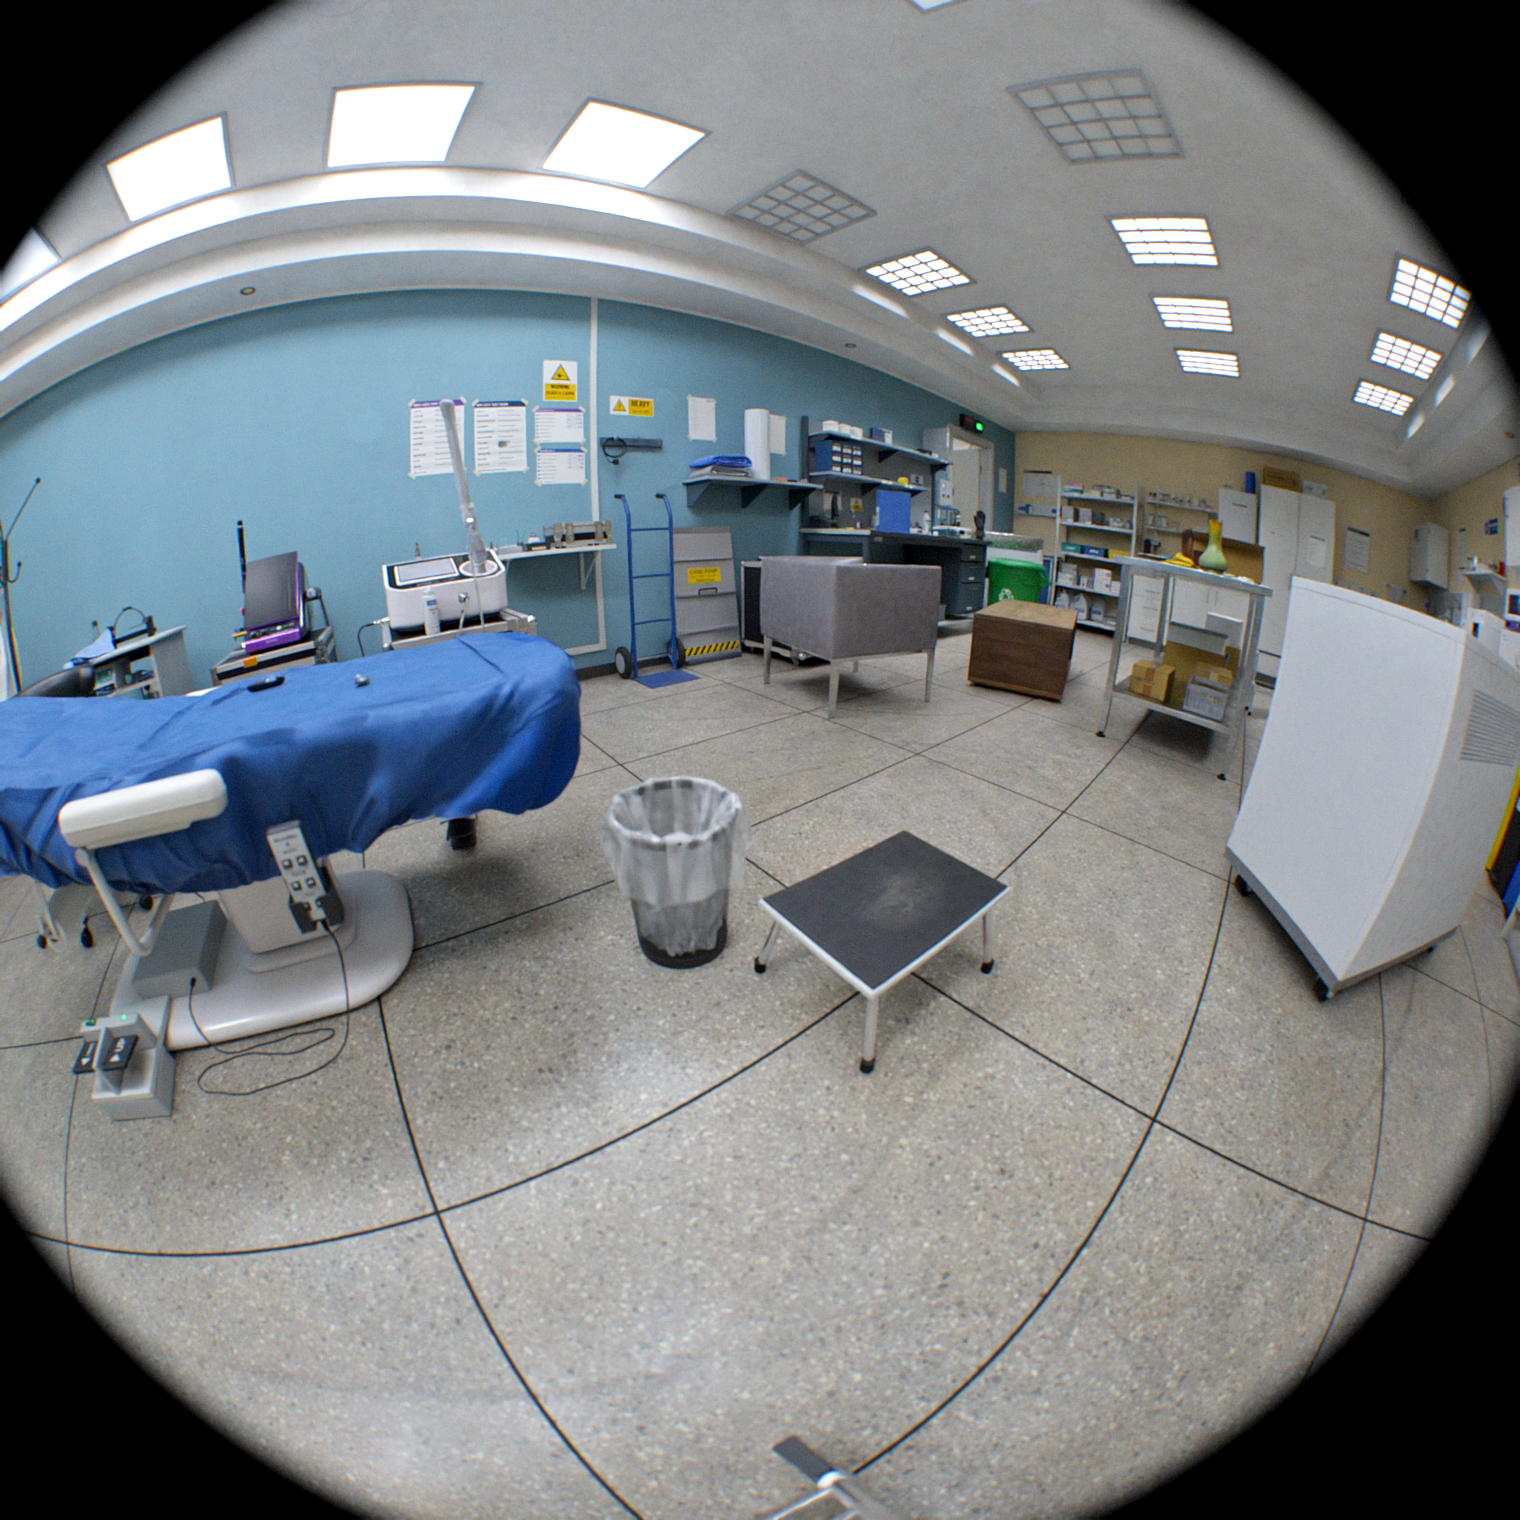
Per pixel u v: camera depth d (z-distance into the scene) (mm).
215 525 1640
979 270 2361
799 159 1478
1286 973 738
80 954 636
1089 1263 371
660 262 2194
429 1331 303
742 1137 696
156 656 1264
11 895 607
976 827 1564
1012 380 4139
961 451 5568
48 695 729
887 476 4291
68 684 809
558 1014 933
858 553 4389
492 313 2135
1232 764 1878
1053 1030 823
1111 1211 441
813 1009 955
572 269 2052
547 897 1285
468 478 2434
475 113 870
